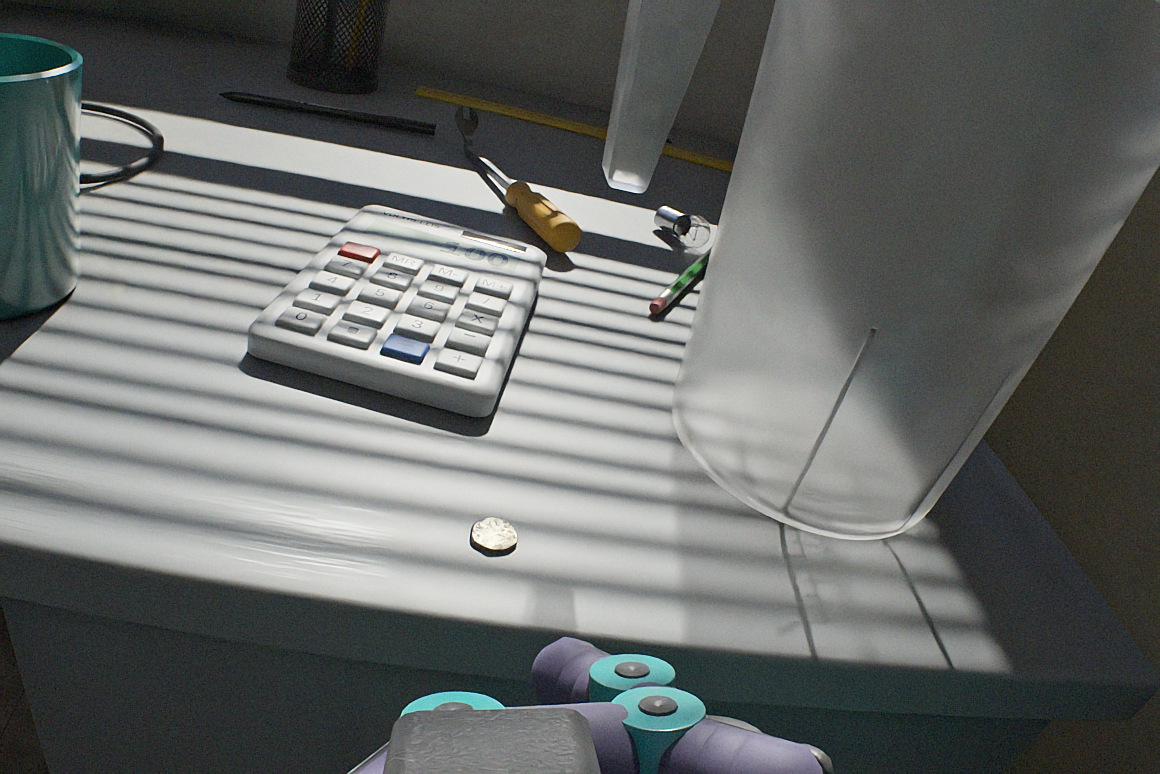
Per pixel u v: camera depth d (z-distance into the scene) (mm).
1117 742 694
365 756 295
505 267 397
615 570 262
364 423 295
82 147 452
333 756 294
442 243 402
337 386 310
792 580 279
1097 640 289
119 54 647
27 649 257
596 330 405
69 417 255
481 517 268
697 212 623
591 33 836
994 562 318
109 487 234
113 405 266
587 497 291
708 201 658
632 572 263
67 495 226
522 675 242
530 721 56
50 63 294
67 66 266
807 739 305
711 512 301
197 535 229
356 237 387
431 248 395
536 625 234
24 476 227
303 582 225
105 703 274
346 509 255
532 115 753
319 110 598
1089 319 838
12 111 249
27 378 266
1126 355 778
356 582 230
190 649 259
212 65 674
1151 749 655
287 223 425
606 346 393
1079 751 737
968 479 372
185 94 584
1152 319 749
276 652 261
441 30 825
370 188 498
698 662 244
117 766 296
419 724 55
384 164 543
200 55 696
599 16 827
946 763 325
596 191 603
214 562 222
